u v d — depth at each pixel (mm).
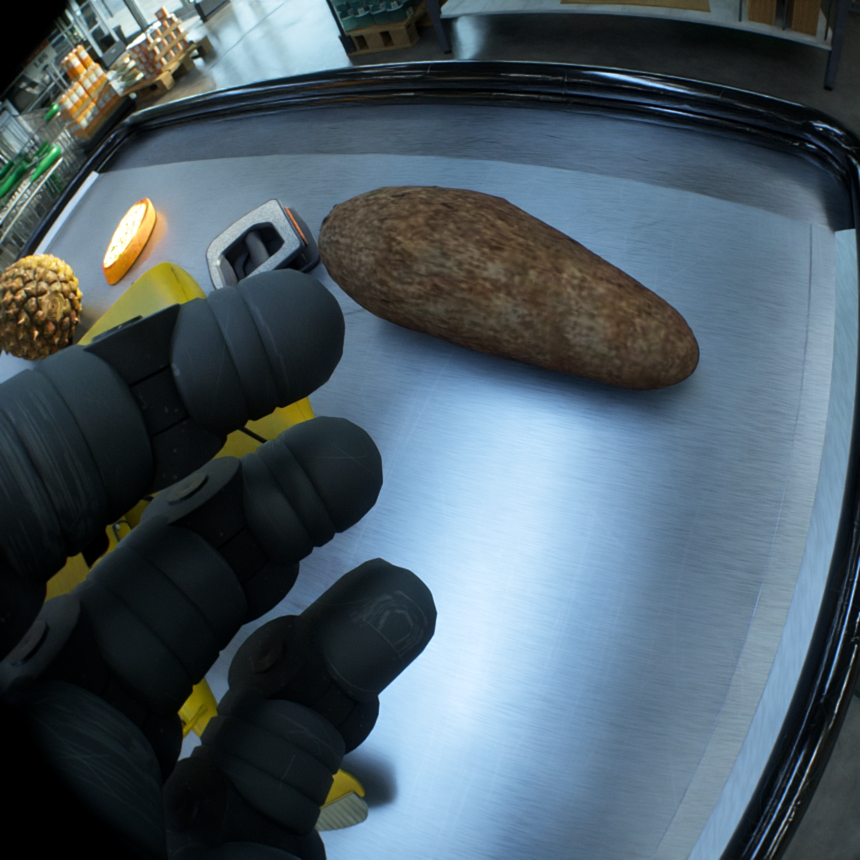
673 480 280
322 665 67
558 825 210
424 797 228
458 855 209
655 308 263
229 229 410
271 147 521
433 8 1812
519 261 265
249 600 64
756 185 371
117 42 4173
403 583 79
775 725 206
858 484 229
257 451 74
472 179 404
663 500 276
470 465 305
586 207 370
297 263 387
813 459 267
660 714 229
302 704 63
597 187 377
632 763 220
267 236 420
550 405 311
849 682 186
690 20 1570
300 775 54
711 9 1583
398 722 249
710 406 293
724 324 312
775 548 251
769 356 298
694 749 217
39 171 827
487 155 434
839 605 206
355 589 76
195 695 219
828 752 174
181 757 250
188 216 480
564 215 370
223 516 61
